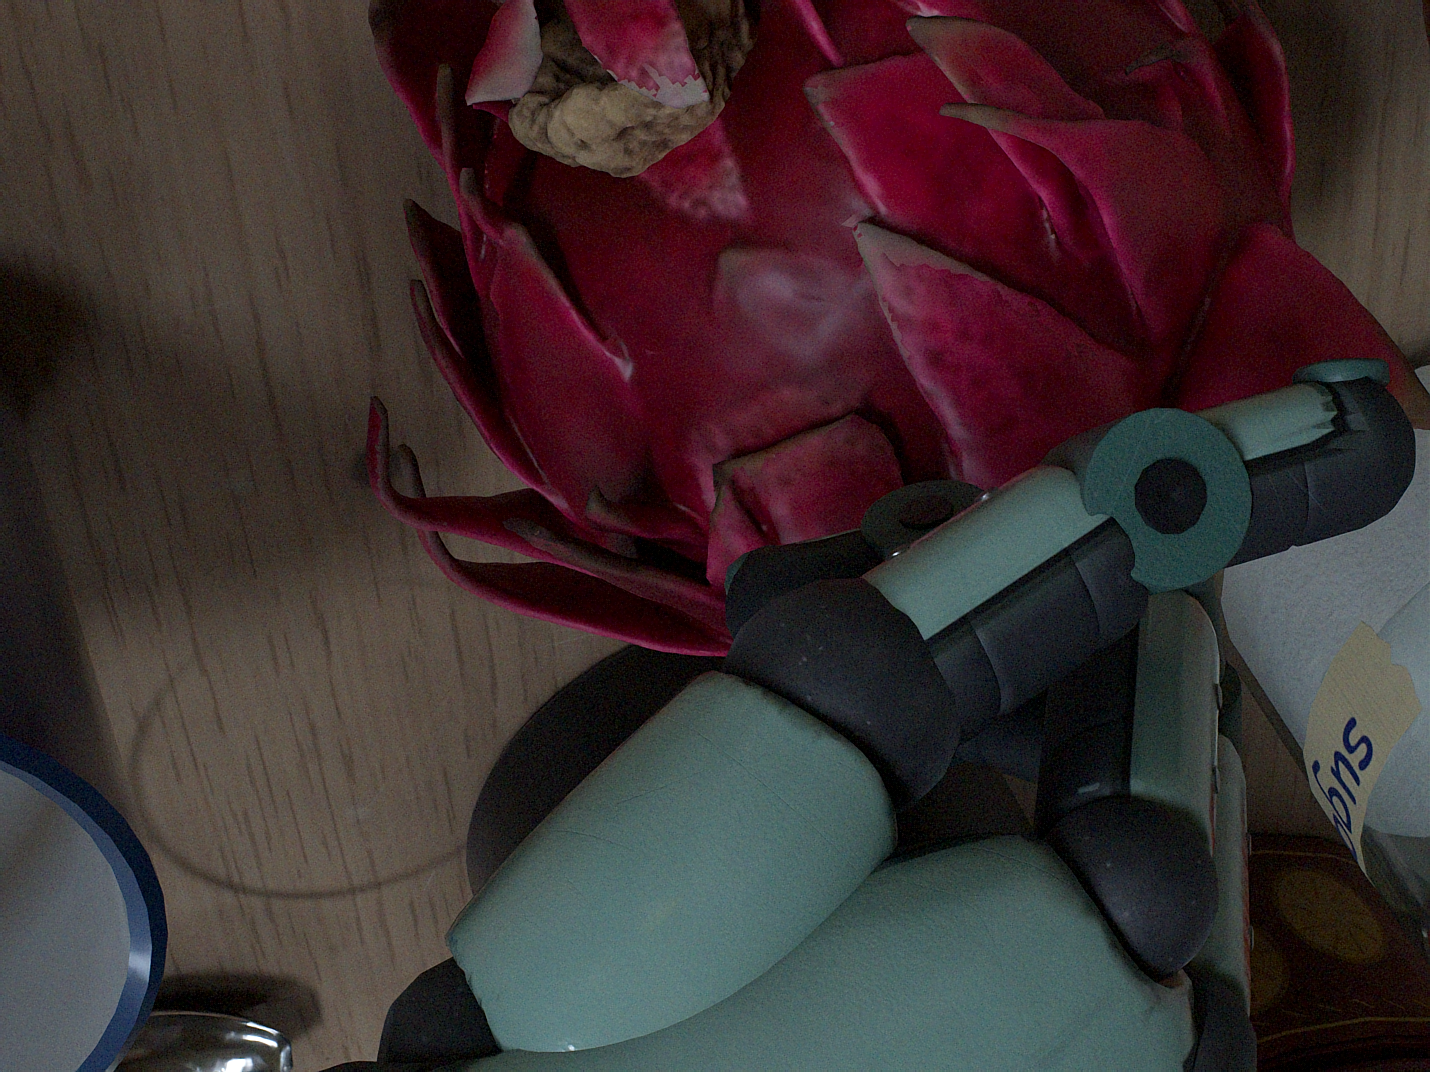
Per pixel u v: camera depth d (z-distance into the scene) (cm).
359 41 34.6
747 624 22.0
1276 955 49.2
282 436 38.3
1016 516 22.1
